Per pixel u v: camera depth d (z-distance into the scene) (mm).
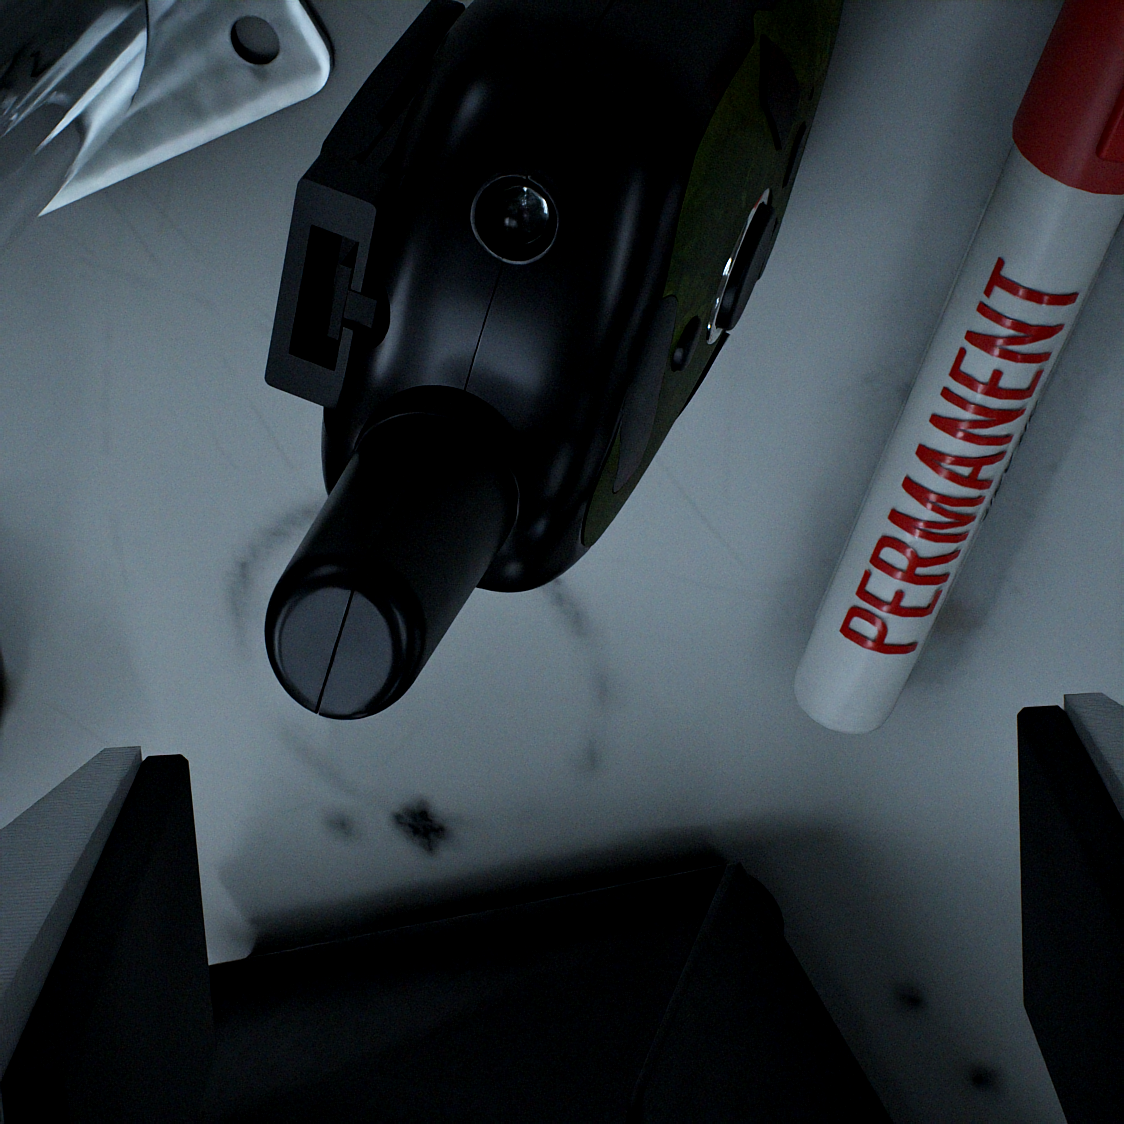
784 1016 400
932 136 338
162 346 398
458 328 281
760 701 397
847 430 366
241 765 440
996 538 368
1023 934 123
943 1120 432
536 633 404
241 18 362
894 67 335
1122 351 346
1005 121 334
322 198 279
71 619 435
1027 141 320
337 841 443
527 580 293
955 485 349
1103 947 102
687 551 387
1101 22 308
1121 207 324
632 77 276
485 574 292
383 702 269
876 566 360
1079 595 369
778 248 354
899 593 361
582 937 413
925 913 409
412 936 432
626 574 393
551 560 291
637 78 276
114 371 403
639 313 279
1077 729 118
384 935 434
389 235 282
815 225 351
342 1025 426
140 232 387
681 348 289
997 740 387
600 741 412
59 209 390
